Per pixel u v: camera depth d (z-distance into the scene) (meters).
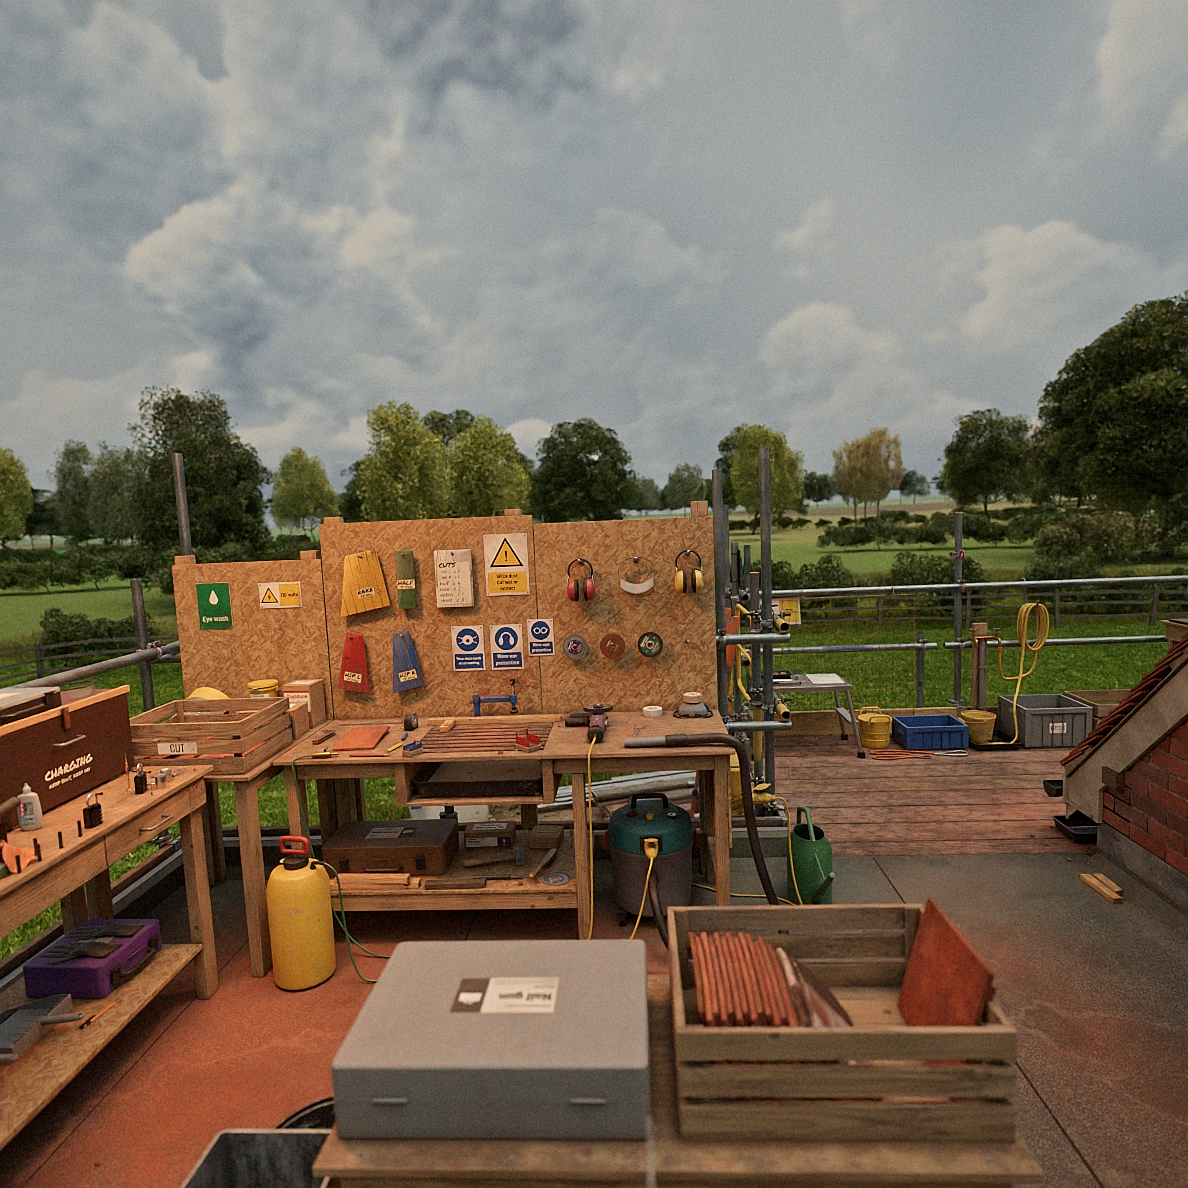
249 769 2.861
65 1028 2.309
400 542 3.482
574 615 3.475
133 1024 2.664
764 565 3.718
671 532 3.410
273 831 3.883
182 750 2.831
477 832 3.408
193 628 3.581
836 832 3.989
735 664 4.972
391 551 3.489
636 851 3.077
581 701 3.517
